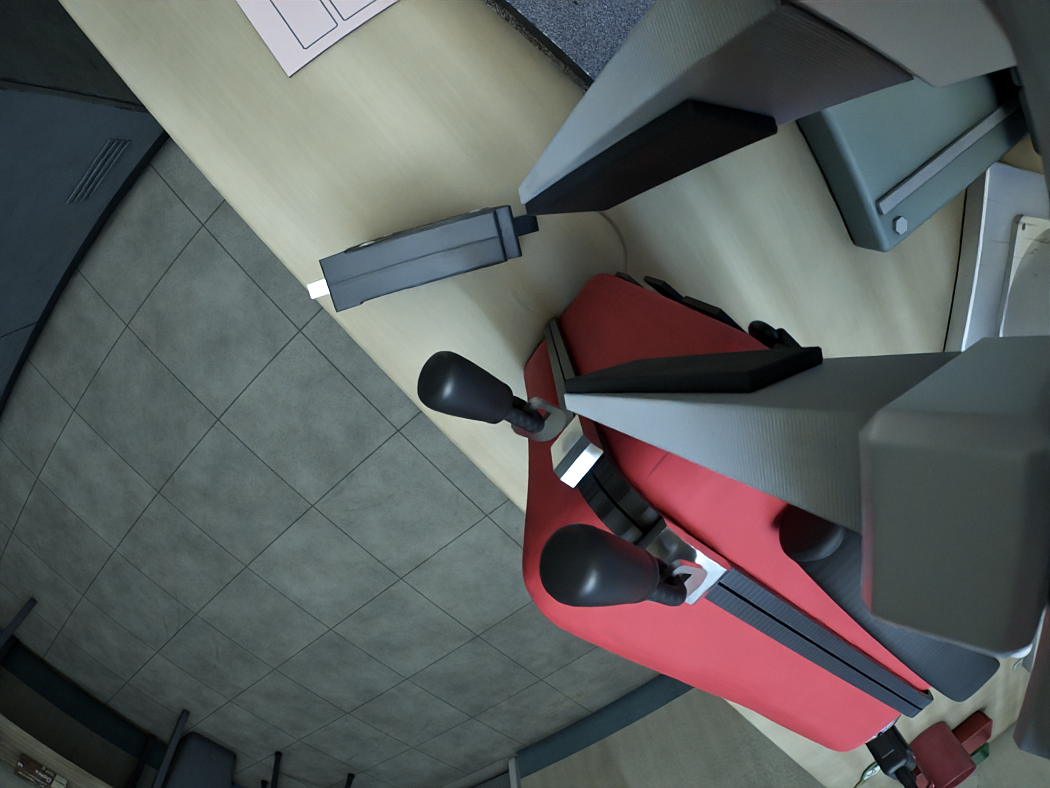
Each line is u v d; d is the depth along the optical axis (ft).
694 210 0.796
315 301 3.060
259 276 2.924
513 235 0.548
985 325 0.913
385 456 3.603
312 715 4.790
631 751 4.666
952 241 0.878
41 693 3.837
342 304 0.529
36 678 3.885
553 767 5.058
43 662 4.069
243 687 4.493
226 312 2.979
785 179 0.789
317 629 4.240
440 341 0.834
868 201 0.728
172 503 3.495
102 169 1.964
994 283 0.870
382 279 0.525
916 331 0.960
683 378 0.166
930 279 0.910
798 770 3.507
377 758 5.277
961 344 0.932
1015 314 0.857
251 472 3.494
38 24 1.275
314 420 3.403
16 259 1.812
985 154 0.703
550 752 5.240
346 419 3.438
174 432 3.257
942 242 0.876
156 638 4.077
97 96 1.557
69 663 4.112
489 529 4.004
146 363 3.006
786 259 0.854
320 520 3.754
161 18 0.522
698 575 0.245
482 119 0.692
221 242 2.783
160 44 0.541
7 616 3.728
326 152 0.675
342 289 0.522
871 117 0.661
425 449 3.626
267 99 0.621
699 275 0.847
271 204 0.693
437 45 0.631
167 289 2.831
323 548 3.869
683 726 4.537
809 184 0.797
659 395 0.175
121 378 3.010
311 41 0.591
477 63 0.652
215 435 3.325
